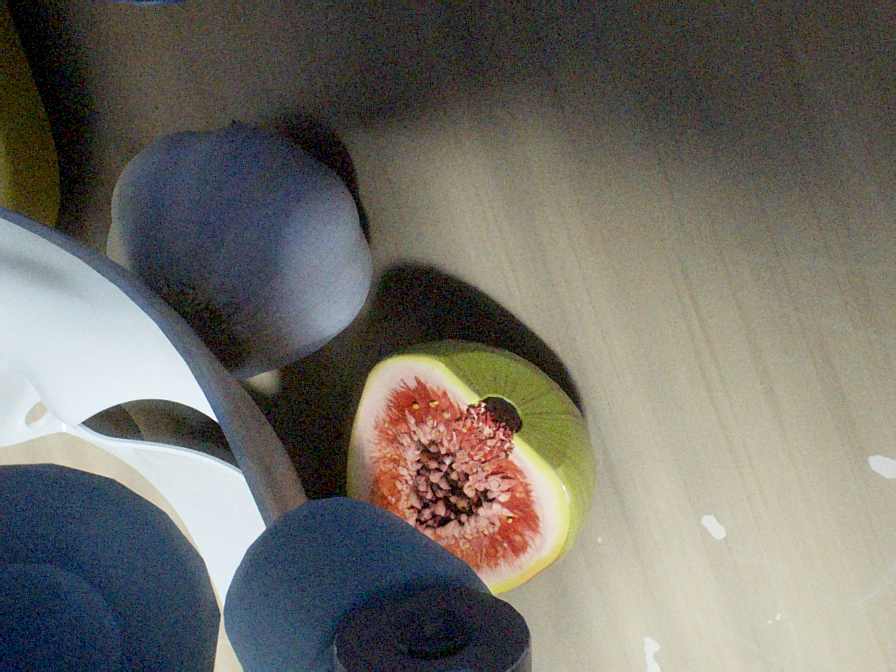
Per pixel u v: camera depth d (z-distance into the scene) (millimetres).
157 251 230
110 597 69
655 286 226
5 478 73
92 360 246
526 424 219
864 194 201
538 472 217
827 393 212
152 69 287
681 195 219
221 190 228
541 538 223
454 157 244
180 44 280
